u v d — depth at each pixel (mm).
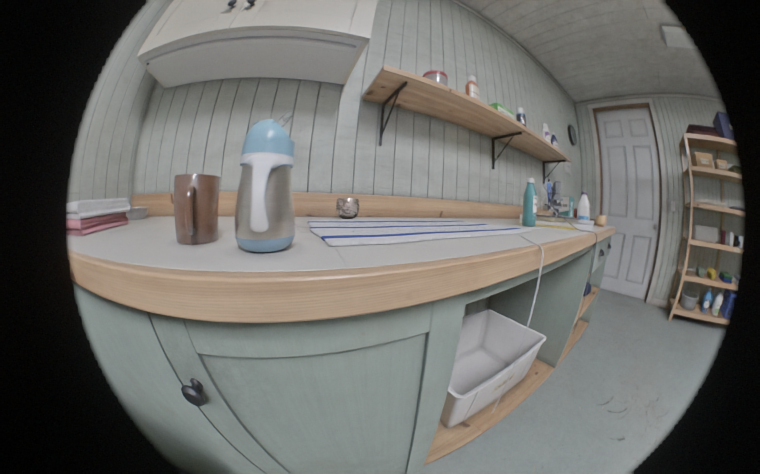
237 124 567
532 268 314
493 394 616
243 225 183
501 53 1209
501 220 1051
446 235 394
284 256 203
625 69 888
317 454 189
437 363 269
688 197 691
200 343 119
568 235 492
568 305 797
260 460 124
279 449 155
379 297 184
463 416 547
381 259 226
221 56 358
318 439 191
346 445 216
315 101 702
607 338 956
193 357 111
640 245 1419
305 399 185
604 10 418
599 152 1858
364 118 807
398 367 246
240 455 105
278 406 166
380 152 856
